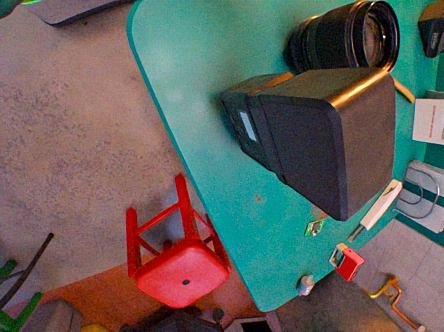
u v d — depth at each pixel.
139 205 0.950
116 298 1.114
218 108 0.187
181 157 0.194
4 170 0.654
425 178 0.350
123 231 0.968
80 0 0.450
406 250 0.758
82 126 0.737
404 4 0.224
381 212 0.368
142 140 0.848
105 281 1.038
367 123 0.063
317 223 0.307
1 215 0.700
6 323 0.694
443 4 0.223
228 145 0.205
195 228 0.656
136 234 0.771
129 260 0.644
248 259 0.285
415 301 0.759
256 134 0.128
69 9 0.466
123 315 1.195
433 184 0.333
